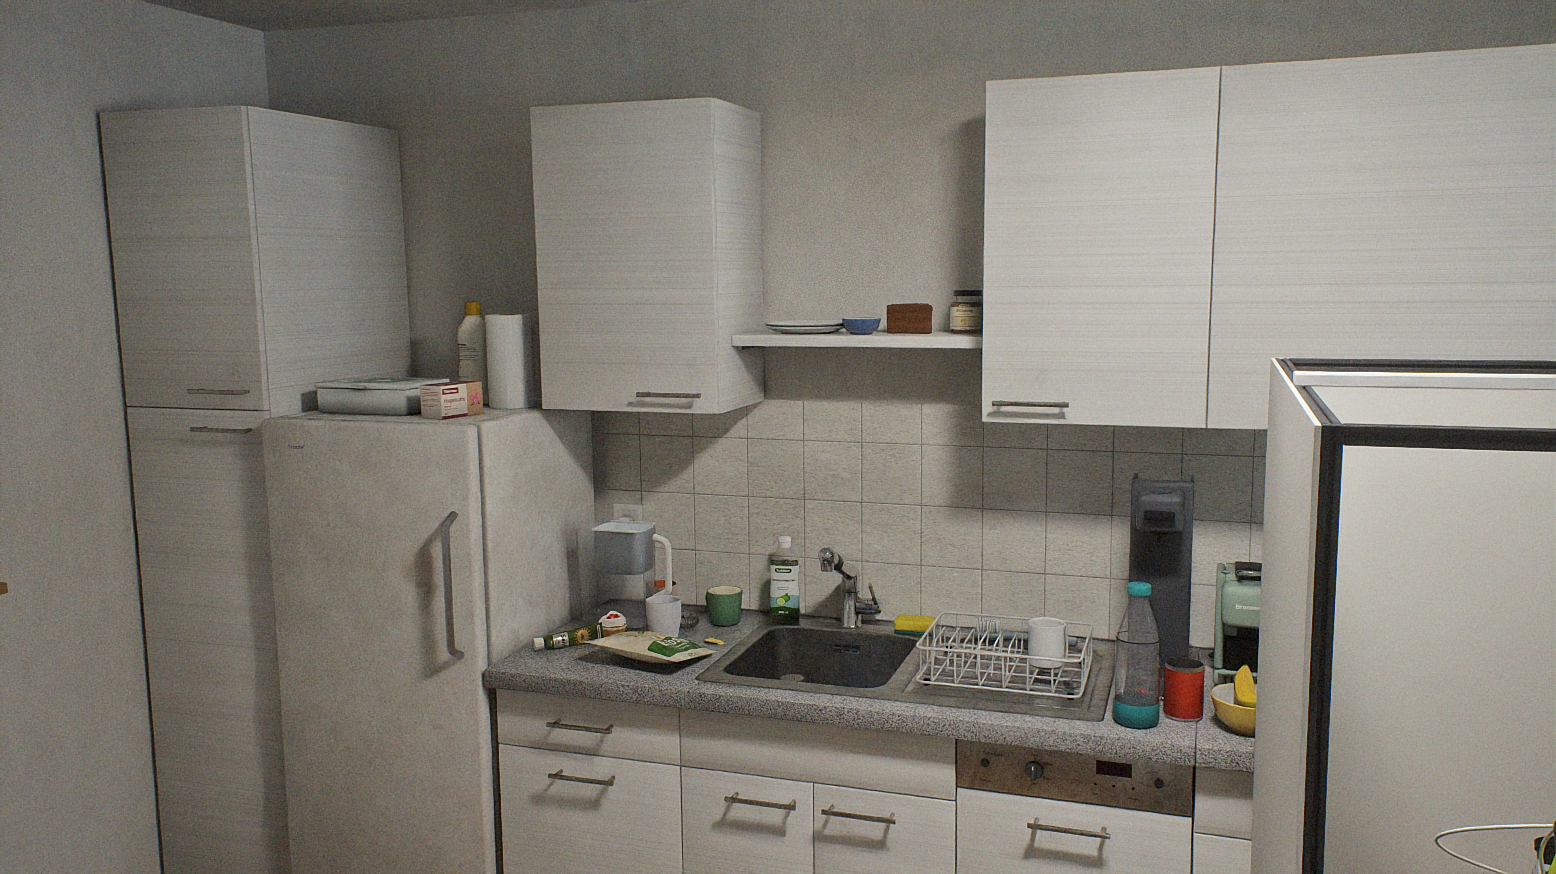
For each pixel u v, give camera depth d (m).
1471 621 2.015
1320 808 1.270
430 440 2.745
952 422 2.995
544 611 3.052
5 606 2.790
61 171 2.885
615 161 2.830
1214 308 2.467
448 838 2.875
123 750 3.105
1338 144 2.359
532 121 2.882
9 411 2.782
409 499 2.783
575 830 2.810
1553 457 1.947
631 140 2.811
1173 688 2.423
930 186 2.940
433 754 2.857
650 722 2.711
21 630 2.829
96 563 3.008
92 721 3.016
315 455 2.847
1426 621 2.035
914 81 2.919
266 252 2.913
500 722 2.835
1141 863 2.409
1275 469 1.816
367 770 2.922
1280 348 2.439
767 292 3.105
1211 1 2.696
